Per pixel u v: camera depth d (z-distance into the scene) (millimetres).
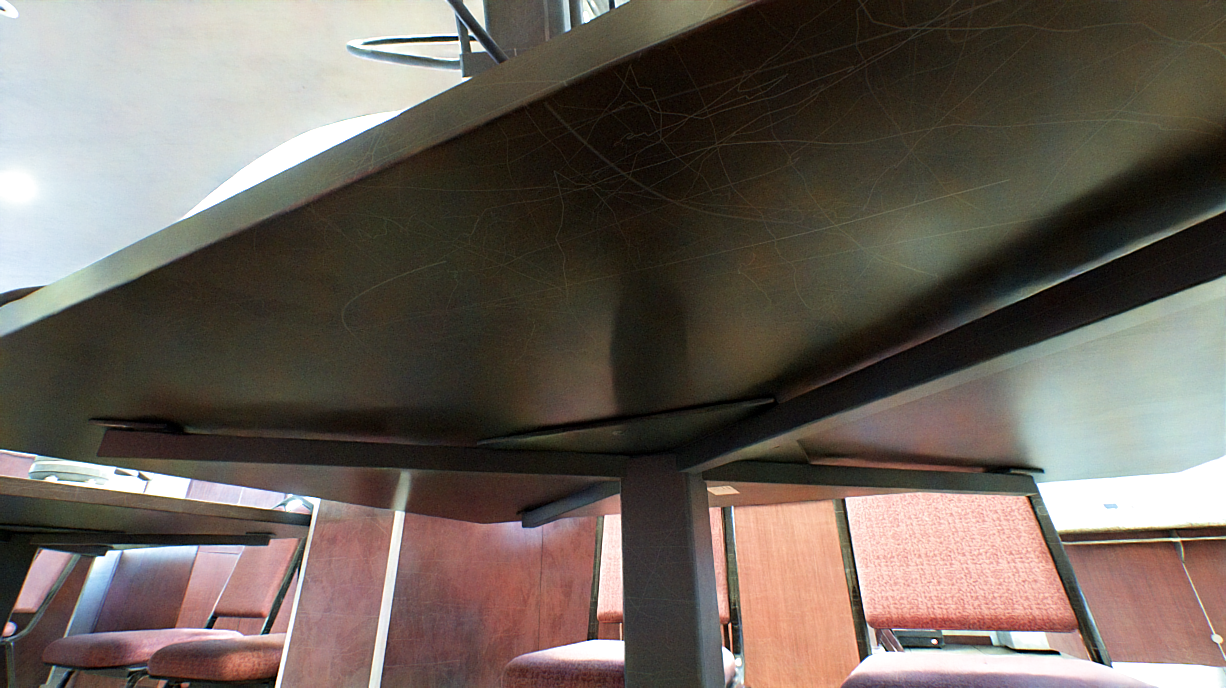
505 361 354
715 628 521
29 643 3320
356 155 202
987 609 975
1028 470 700
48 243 3293
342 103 2373
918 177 198
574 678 889
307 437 522
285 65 2199
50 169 2721
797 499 930
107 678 3241
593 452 567
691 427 483
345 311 288
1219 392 428
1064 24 145
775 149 185
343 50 2141
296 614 1095
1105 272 240
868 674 727
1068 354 353
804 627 1754
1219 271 206
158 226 3153
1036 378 394
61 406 428
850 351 345
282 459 489
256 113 2418
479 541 1281
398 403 430
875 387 341
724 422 469
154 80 2256
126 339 317
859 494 887
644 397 423
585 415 466
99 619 3511
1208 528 3033
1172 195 209
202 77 2246
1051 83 162
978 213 218
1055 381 400
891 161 191
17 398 409
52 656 1497
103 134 2518
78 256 3423
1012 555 1002
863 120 174
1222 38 149
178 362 349
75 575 3571
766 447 451
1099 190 206
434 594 1118
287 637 1081
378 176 195
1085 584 3167
